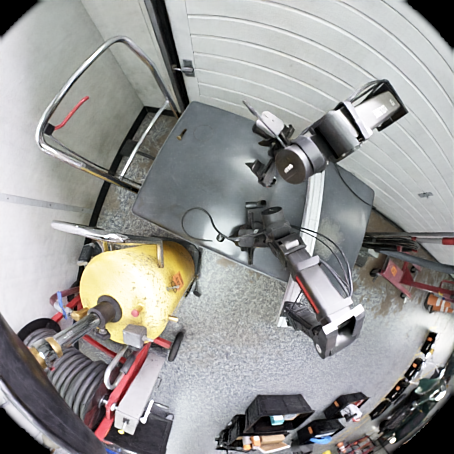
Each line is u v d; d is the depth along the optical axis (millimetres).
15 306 446
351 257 668
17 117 283
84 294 436
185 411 1114
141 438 590
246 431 818
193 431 1090
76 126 660
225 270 1182
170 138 686
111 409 422
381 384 1100
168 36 418
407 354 1118
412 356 1110
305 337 1159
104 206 1198
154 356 975
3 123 223
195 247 1075
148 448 490
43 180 588
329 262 665
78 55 379
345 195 677
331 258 666
